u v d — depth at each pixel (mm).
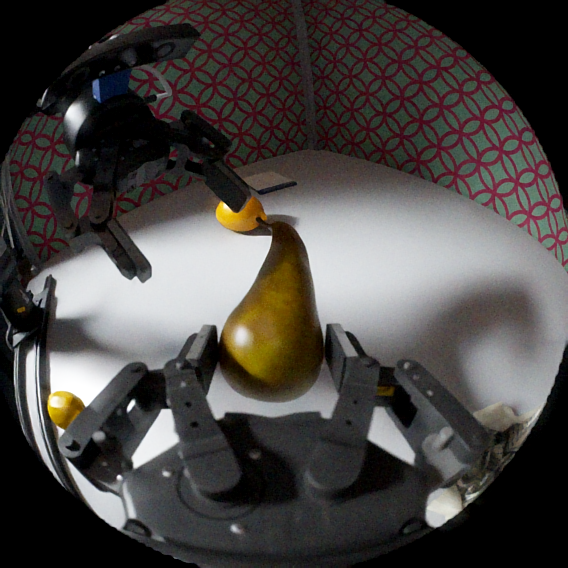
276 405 222
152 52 97
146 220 581
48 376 240
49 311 354
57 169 437
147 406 86
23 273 1596
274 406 221
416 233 416
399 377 86
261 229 468
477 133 406
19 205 381
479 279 308
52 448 138
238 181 165
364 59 531
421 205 502
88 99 103
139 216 612
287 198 565
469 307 273
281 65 669
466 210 482
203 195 648
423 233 414
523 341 206
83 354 276
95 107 104
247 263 393
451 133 478
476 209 486
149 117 151
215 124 683
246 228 439
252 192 616
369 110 656
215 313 321
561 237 258
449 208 489
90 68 66
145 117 150
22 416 148
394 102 566
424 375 81
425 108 497
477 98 330
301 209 515
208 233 480
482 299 278
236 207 175
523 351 195
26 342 290
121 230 115
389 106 589
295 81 739
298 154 887
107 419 58
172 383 81
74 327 318
